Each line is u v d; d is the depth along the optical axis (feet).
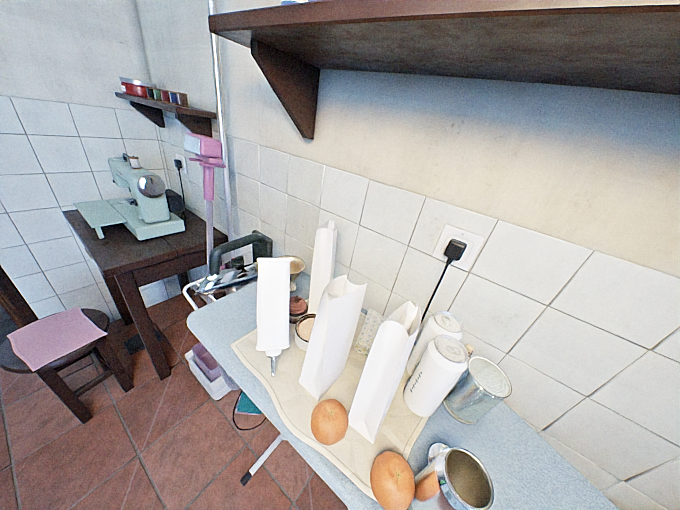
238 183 3.033
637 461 1.431
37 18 2.586
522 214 1.391
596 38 0.663
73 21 2.795
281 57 1.520
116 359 3.240
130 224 3.026
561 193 1.257
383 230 1.977
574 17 0.594
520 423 1.456
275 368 1.451
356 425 1.256
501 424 1.431
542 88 1.169
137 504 2.608
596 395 1.450
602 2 0.545
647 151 1.037
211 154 2.275
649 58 0.703
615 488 1.558
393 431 1.293
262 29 1.162
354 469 1.112
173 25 2.788
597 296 1.294
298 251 2.757
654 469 1.393
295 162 2.316
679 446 1.295
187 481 2.854
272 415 1.268
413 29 0.850
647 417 1.332
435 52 1.025
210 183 2.506
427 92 1.472
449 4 0.709
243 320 1.790
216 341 1.591
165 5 2.754
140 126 3.720
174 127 3.578
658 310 1.168
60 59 2.838
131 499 2.632
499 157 1.366
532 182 1.315
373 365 1.055
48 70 2.800
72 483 2.643
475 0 0.673
